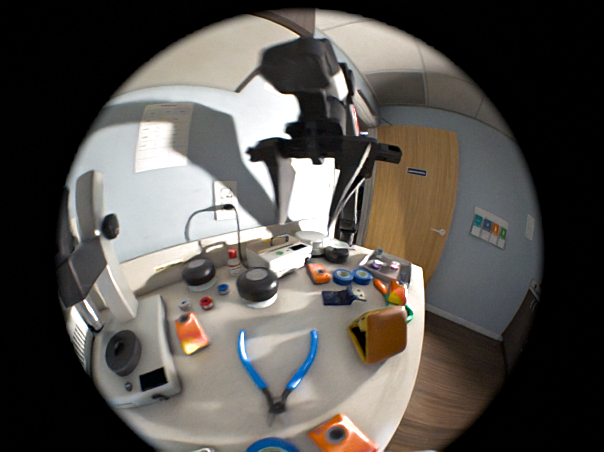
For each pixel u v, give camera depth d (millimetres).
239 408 91
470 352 505
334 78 67
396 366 140
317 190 645
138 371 57
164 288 259
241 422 74
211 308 238
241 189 381
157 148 162
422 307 250
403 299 237
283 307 266
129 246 182
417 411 323
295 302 282
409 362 139
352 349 181
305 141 110
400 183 1085
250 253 366
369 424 70
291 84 59
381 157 98
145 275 218
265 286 244
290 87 63
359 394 113
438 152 685
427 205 954
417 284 340
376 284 334
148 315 144
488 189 455
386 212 1287
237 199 383
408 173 989
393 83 489
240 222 418
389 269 420
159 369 79
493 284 548
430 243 1018
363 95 594
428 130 651
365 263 457
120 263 161
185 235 300
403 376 121
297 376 134
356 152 86
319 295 306
